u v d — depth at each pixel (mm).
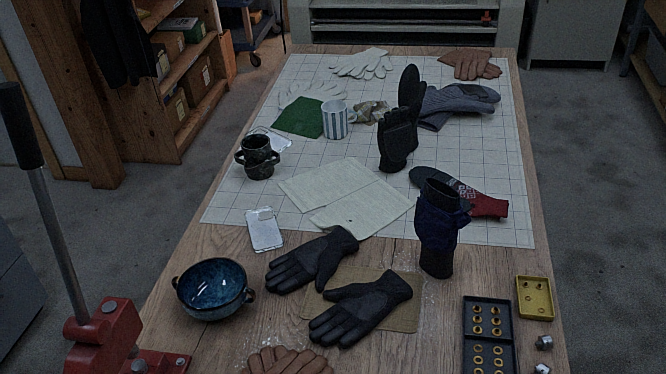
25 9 2408
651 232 2525
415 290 1208
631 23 3774
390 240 1338
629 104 3396
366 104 1768
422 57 2108
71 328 846
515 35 2198
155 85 2856
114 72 2705
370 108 1759
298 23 2330
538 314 1137
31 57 2651
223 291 1230
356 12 2321
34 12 2409
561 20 3551
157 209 2876
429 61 2078
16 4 2400
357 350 1099
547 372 1008
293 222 1410
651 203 2678
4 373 2142
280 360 1067
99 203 2946
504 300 1155
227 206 1477
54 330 2293
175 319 1189
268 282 1223
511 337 1096
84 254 2642
